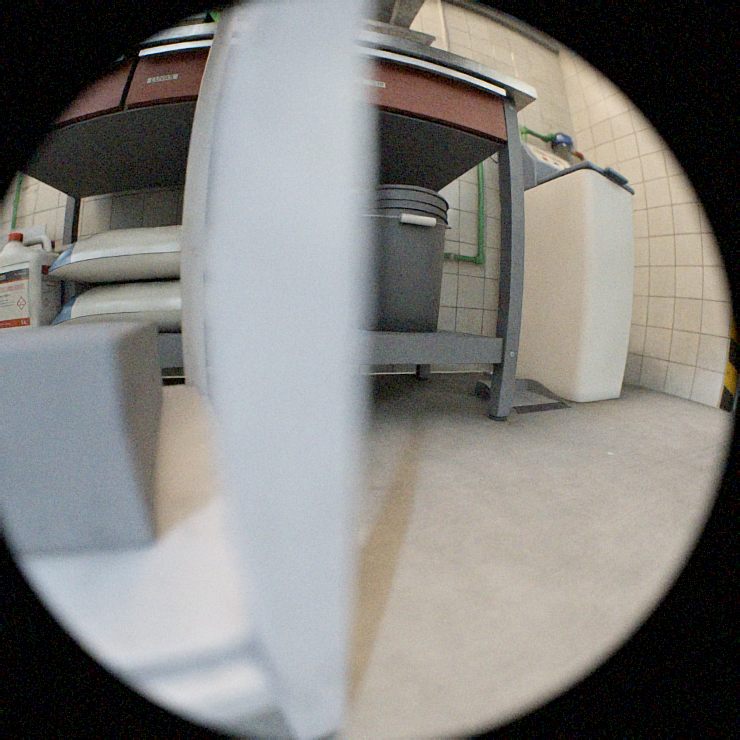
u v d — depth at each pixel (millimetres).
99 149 511
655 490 349
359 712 132
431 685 151
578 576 233
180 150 624
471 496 409
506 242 651
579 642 157
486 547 302
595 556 254
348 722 123
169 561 109
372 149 690
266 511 61
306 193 53
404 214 656
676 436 539
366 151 703
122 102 392
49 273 471
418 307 741
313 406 63
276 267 53
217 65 317
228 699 65
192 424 272
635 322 1155
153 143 560
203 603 91
